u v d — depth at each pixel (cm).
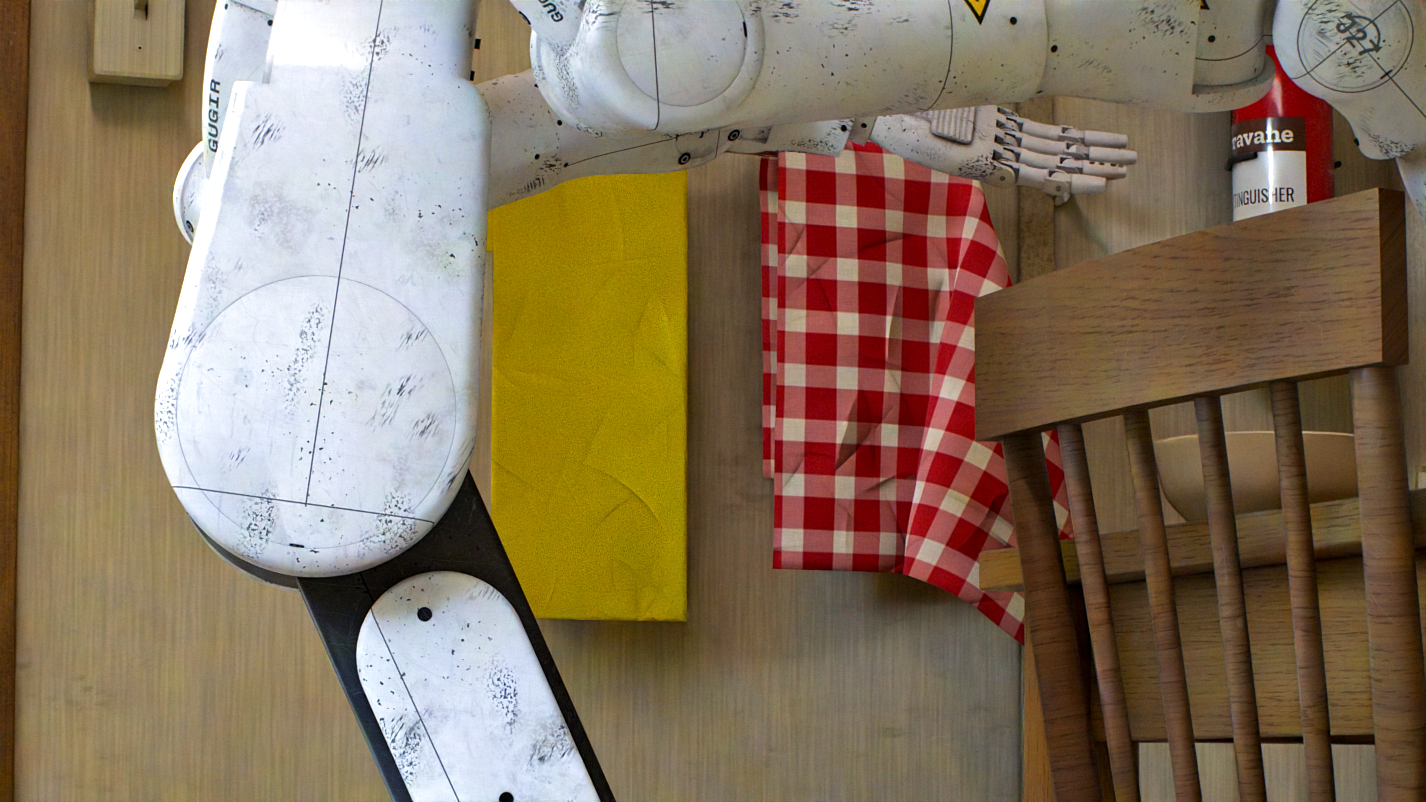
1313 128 271.2
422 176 154.0
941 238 262.9
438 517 154.3
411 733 156.4
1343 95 155.5
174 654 245.6
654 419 252.8
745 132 212.0
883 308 259.4
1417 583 167.9
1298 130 270.8
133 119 245.8
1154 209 276.8
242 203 153.4
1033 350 188.3
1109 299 179.7
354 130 153.9
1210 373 170.1
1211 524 173.6
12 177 241.2
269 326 153.2
